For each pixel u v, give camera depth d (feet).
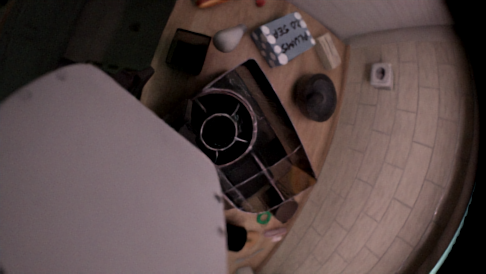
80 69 0.168
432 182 0.378
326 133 1.694
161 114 1.309
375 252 0.643
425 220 0.319
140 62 3.782
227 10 1.235
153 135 0.212
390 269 0.393
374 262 0.590
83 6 2.862
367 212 0.931
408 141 0.709
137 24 3.530
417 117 0.632
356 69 1.399
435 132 0.428
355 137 1.329
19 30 0.961
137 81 0.342
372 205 0.909
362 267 0.671
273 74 1.431
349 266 0.804
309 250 1.365
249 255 1.864
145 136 0.195
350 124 1.429
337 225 1.193
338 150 1.520
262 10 1.289
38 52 1.882
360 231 0.910
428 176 0.434
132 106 0.220
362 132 1.250
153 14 3.559
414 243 0.318
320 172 1.698
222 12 1.232
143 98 1.254
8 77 1.132
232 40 1.119
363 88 1.293
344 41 1.610
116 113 0.176
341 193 1.309
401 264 0.321
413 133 0.666
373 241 0.726
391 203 0.724
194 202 0.184
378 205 0.847
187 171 0.219
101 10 3.139
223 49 1.167
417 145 0.607
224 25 1.261
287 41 1.172
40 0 1.101
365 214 0.943
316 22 1.415
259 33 1.167
